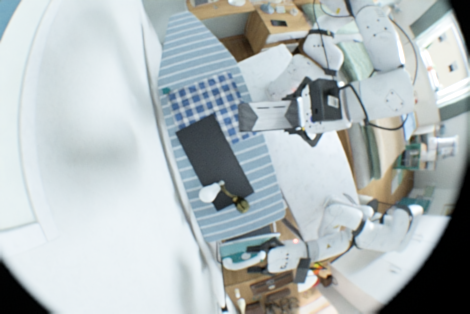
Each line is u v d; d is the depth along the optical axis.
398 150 0.845
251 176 0.603
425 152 0.754
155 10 1.025
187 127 0.638
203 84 0.679
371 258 0.624
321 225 0.326
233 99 0.668
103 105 0.295
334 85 0.206
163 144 0.677
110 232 0.171
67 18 0.182
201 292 0.307
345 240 0.230
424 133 1.085
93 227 0.143
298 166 0.707
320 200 0.663
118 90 0.387
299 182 0.689
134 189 0.312
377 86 0.159
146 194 0.358
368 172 0.948
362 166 0.983
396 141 0.872
